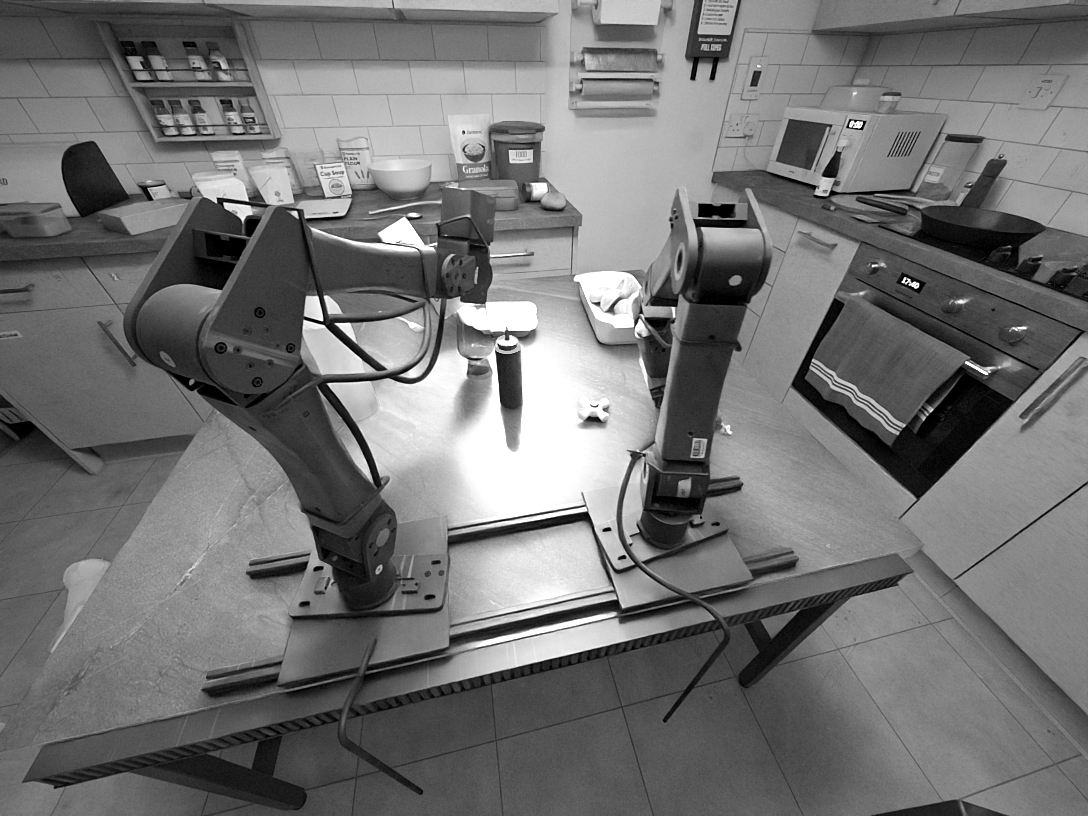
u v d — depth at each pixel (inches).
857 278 53.12
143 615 20.48
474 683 19.29
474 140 59.79
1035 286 35.83
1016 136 52.05
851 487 27.08
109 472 64.90
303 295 11.37
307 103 58.55
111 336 50.30
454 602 21.10
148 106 54.50
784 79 69.39
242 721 17.26
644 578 21.08
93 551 54.22
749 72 67.27
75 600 44.19
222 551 23.25
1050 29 47.85
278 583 21.82
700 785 36.71
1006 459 39.35
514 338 30.16
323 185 56.18
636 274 55.39
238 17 51.83
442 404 33.62
